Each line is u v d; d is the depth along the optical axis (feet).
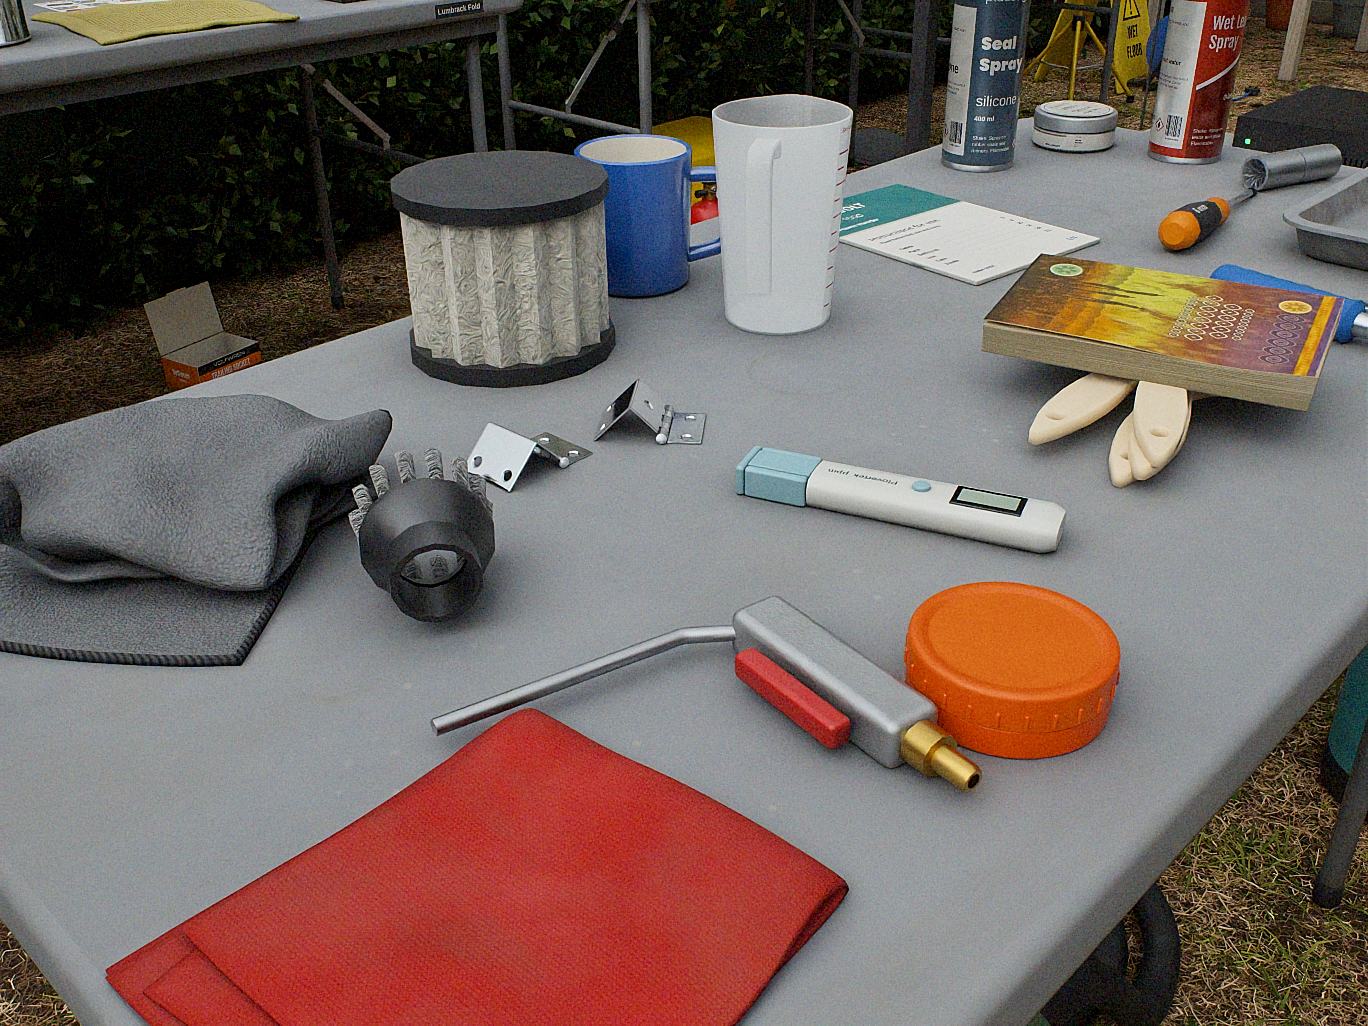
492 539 1.915
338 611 1.911
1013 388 2.564
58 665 1.804
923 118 8.735
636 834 1.456
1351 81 16.433
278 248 10.418
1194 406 2.482
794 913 1.350
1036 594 1.756
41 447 2.045
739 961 1.316
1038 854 1.466
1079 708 1.578
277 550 1.947
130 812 1.545
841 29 14.320
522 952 1.330
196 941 1.341
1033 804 1.537
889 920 1.385
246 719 1.695
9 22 5.978
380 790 1.573
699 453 2.338
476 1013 1.262
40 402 8.474
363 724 1.683
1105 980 3.462
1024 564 1.999
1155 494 2.185
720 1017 1.263
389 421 2.208
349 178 10.555
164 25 6.389
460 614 1.837
